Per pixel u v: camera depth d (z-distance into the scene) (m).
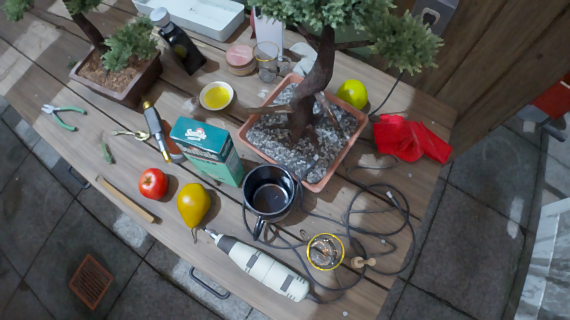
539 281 1.085
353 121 0.524
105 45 0.545
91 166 0.582
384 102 0.562
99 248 1.337
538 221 1.313
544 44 0.375
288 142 0.509
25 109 0.655
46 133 0.621
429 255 1.288
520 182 1.408
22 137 1.619
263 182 0.546
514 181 1.412
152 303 1.235
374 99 0.626
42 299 1.224
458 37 0.492
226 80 0.656
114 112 0.634
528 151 1.482
